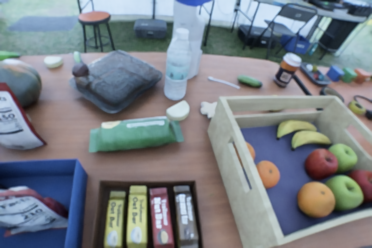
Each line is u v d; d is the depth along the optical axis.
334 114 0.499
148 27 2.236
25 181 0.345
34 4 2.896
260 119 0.503
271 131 0.522
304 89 0.740
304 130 0.519
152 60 0.696
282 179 0.424
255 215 0.287
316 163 0.403
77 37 2.224
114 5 2.464
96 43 2.018
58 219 0.284
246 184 0.332
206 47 2.382
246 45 2.597
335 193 0.358
